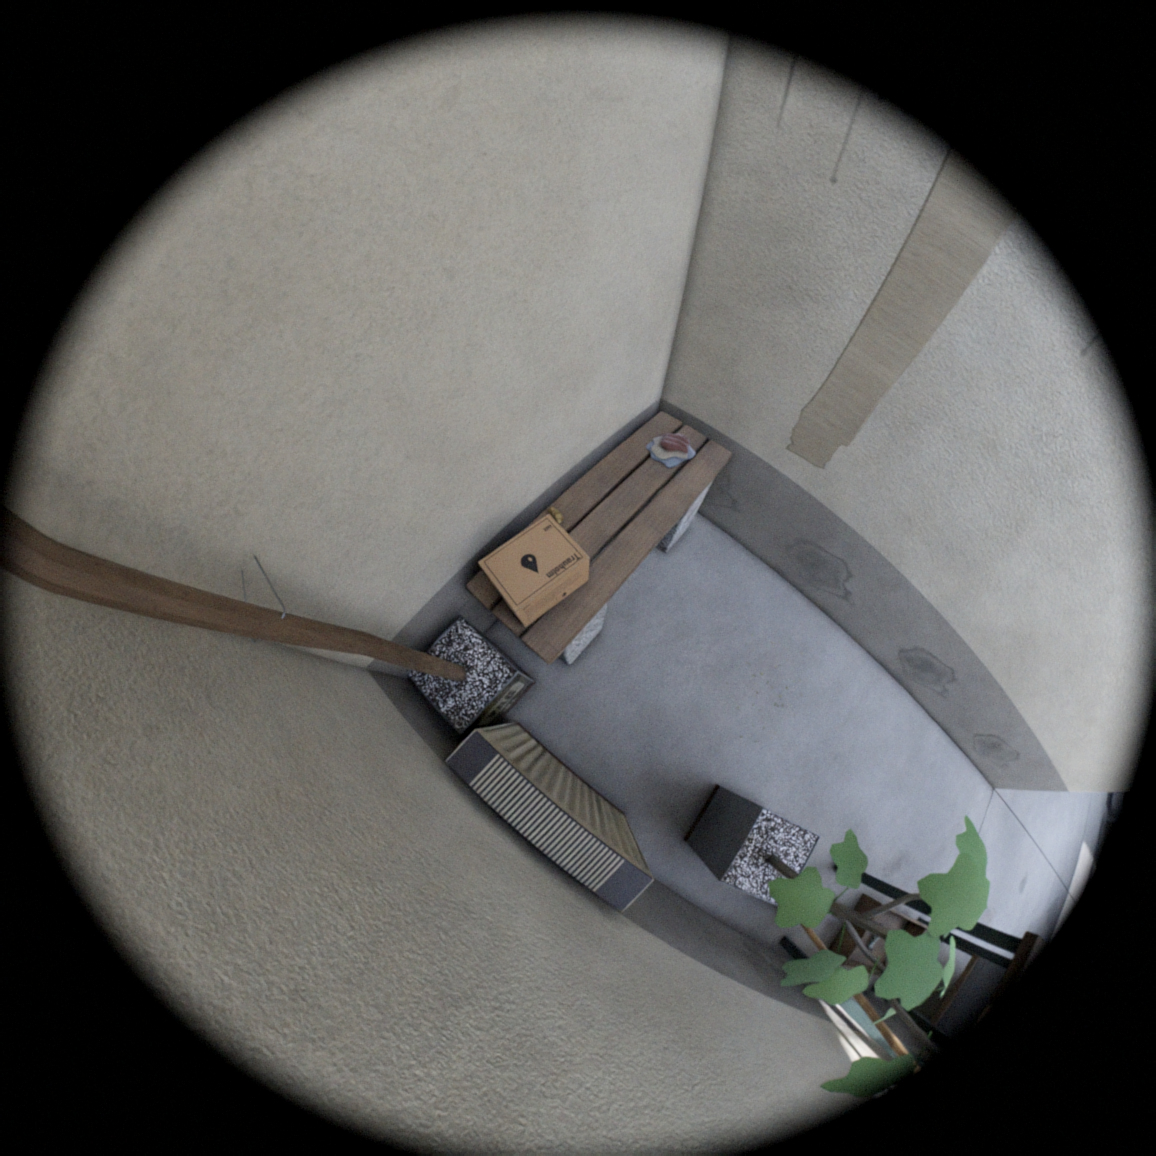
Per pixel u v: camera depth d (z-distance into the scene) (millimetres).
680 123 246
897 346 424
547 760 940
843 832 898
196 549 258
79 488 106
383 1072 69
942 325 319
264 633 279
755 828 679
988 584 557
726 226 464
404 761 526
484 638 870
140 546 190
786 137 223
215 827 145
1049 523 333
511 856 500
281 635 305
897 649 1008
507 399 558
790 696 1113
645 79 154
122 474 143
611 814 840
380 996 129
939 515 595
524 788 596
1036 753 563
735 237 475
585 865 539
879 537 803
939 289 274
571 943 352
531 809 583
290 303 195
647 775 1034
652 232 452
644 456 974
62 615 95
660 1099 114
